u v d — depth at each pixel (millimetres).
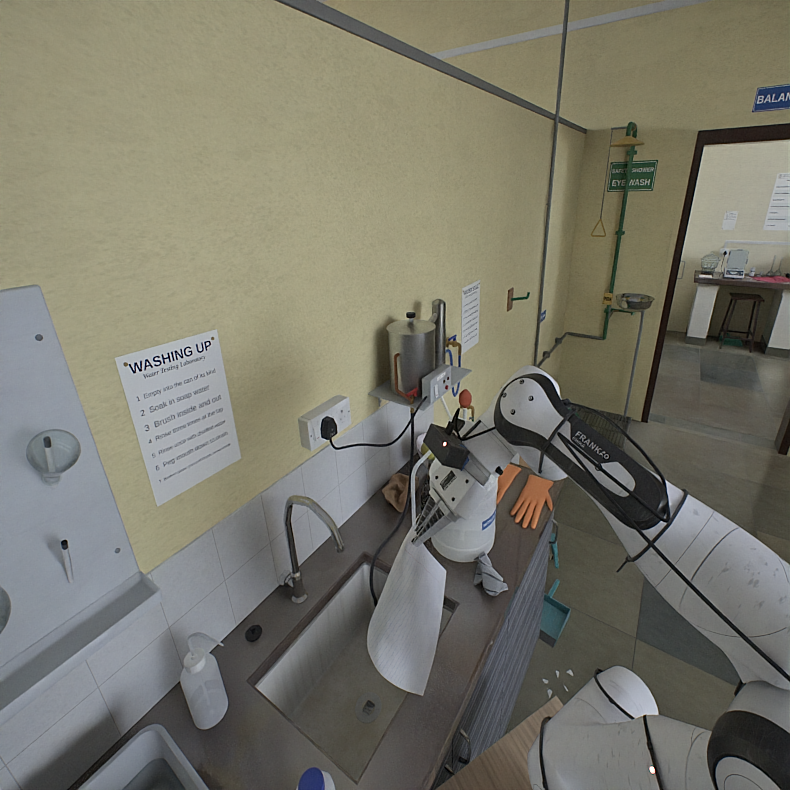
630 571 2439
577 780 571
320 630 1233
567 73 3428
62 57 646
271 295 1061
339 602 1294
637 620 2164
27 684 688
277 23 945
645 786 517
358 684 1264
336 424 1262
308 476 1289
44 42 626
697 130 3098
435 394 1405
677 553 445
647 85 3174
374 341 1473
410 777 840
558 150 2935
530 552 1353
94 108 691
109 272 750
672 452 3509
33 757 773
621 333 3829
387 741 896
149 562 908
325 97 1098
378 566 1349
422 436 1795
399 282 1542
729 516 2822
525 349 3103
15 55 603
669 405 4254
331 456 1368
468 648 1074
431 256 1706
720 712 1779
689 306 6191
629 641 2065
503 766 923
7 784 744
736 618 401
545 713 1015
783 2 2677
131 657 902
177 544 957
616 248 3580
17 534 681
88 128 689
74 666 710
